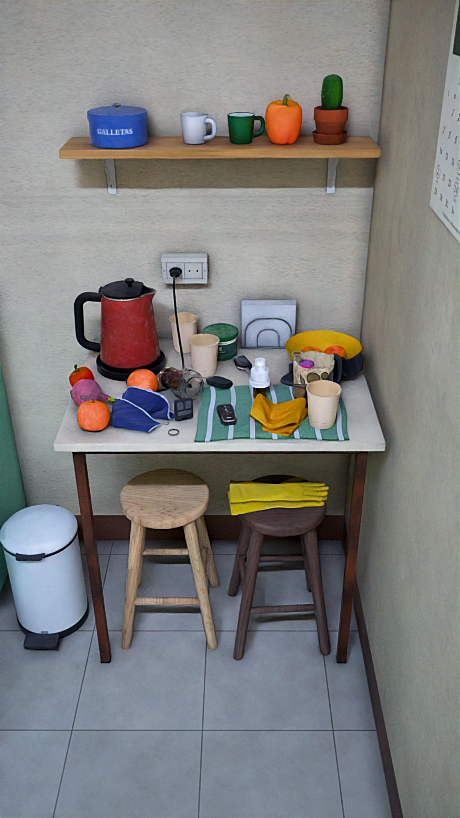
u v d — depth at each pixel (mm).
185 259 1975
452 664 1218
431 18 1343
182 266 1985
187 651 2112
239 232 1980
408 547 1532
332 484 2399
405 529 1559
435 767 1324
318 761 1817
